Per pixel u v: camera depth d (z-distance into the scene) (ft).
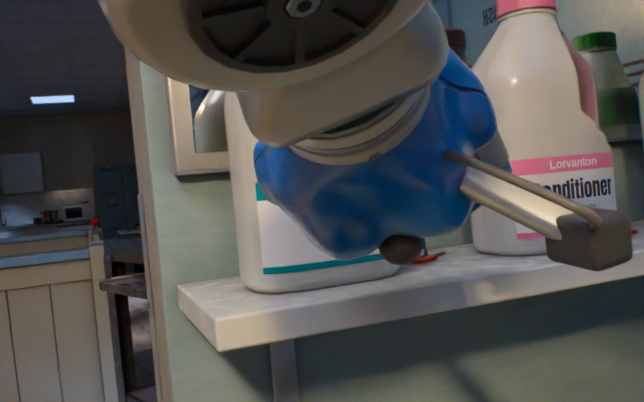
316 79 0.499
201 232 1.542
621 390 2.017
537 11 1.511
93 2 15.882
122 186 33.683
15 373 5.512
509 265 1.350
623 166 2.023
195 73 0.420
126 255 4.764
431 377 1.768
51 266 5.605
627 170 2.029
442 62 0.551
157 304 1.666
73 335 5.690
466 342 1.809
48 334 5.615
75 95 28.879
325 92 0.518
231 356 1.566
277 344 1.595
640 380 2.047
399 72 0.528
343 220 0.781
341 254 0.819
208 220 1.548
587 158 1.488
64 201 34.013
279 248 1.230
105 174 33.384
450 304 1.223
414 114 0.662
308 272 1.241
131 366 5.233
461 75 0.788
